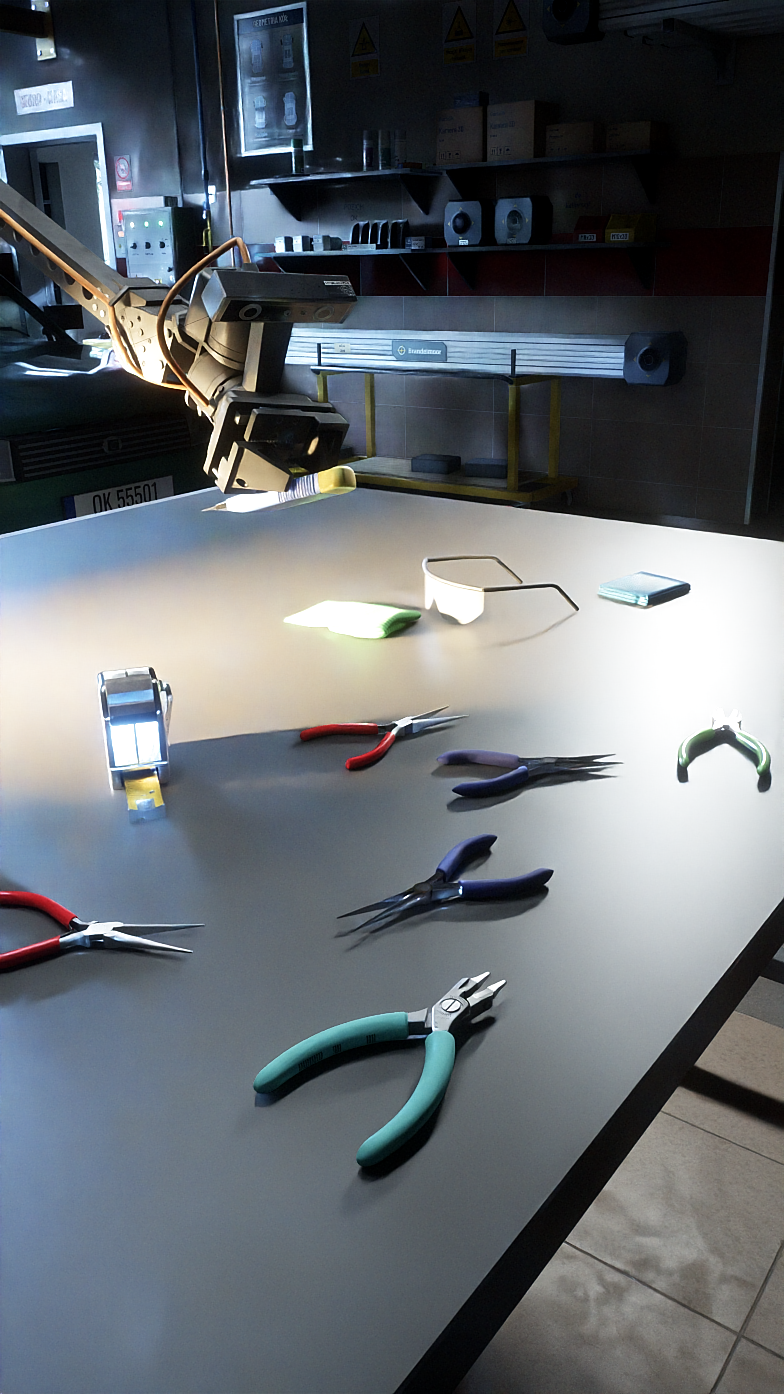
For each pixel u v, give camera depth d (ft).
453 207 18.305
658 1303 4.593
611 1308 4.576
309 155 20.616
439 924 2.212
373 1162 1.608
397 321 20.572
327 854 2.483
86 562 4.993
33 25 23.303
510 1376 4.306
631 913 2.235
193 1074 1.815
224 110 21.317
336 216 20.659
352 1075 1.806
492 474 18.818
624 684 3.435
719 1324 4.498
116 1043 1.892
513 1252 1.490
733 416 17.438
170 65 21.775
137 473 13.701
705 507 18.162
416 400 20.857
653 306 17.655
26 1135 1.695
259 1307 1.407
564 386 18.986
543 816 2.632
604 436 18.831
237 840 2.551
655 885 2.333
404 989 2.016
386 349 18.899
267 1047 1.874
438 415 20.670
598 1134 1.675
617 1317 4.536
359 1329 1.375
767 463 18.004
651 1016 1.931
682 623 3.994
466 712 3.247
